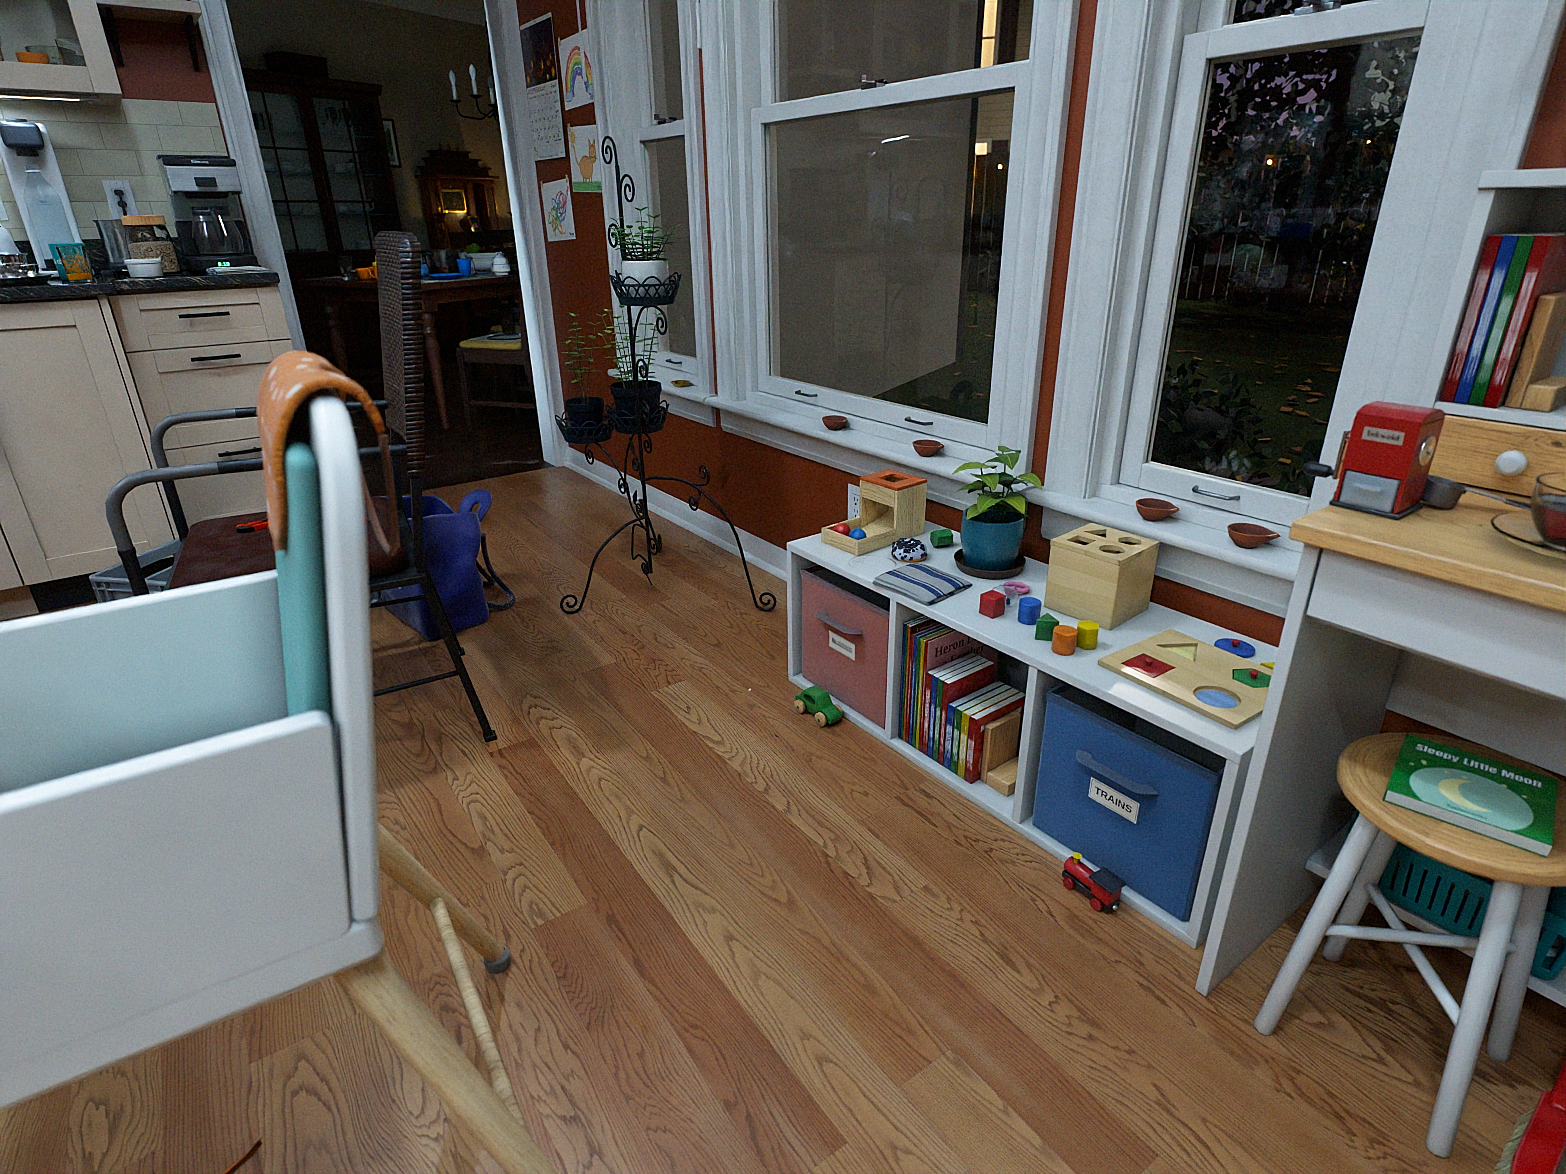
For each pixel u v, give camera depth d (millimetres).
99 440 2442
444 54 7270
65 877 562
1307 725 1142
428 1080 762
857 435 2262
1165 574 1635
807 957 1331
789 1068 1159
